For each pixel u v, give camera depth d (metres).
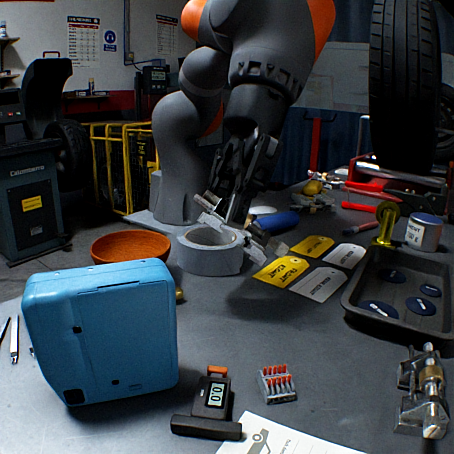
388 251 0.544
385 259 0.549
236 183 0.379
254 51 0.366
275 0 0.343
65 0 2.861
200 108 0.996
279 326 0.405
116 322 0.261
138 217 1.241
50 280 0.252
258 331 0.397
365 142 3.463
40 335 0.240
